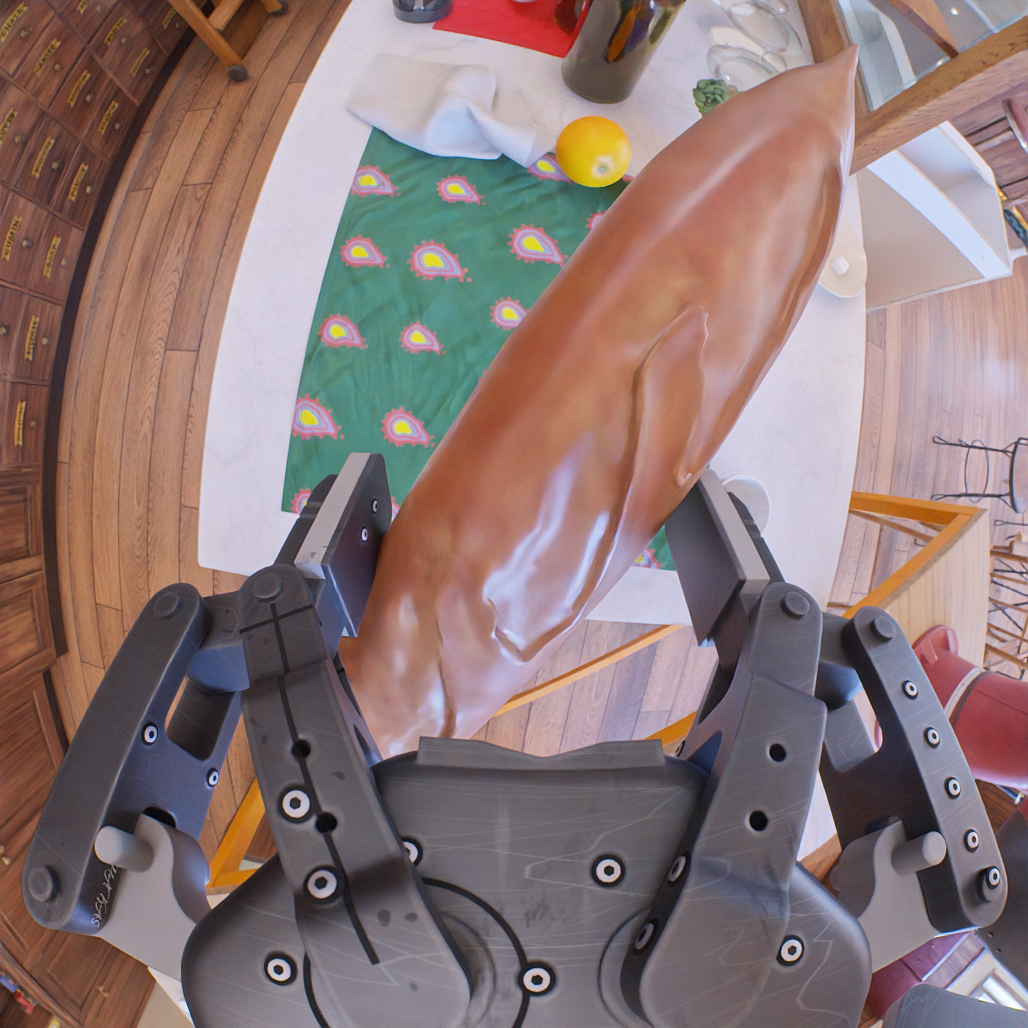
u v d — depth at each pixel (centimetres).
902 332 145.1
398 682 10.1
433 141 28.7
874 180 73.1
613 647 140.7
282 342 31.5
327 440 33.1
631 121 32.7
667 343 6.4
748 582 7.2
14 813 69.7
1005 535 179.4
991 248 68.5
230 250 105.5
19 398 78.5
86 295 97.0
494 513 8.1
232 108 95.3
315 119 28.5
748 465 38.9
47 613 99.1
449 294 33.0
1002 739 27.4
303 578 6.6
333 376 32.5
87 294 97.0
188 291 105.0
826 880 191.8
